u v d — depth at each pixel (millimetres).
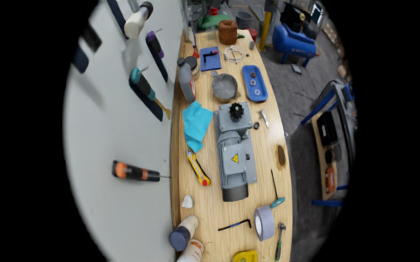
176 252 338
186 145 562
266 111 573
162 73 404
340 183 891
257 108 584
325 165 940
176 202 438
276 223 388
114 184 143
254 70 657
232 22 677
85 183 77
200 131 559
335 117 1306
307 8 3319
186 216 452
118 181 156
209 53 737
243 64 692
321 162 972
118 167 142
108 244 79
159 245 231
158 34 351
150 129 308
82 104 85
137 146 238
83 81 82
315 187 1054
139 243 159
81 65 72
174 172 468
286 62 1815
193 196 481
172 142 499
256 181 461
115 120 168
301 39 1307
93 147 107
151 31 265
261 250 352
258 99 573
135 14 136
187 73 490
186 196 447
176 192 457
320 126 1066
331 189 757
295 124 1413
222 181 411
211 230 422
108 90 146
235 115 420
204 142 557
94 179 98
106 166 132
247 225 411
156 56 349
